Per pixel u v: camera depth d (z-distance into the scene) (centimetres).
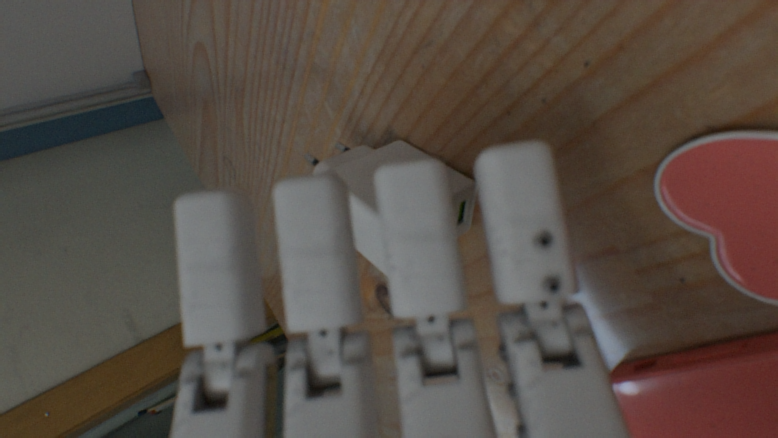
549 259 7.3
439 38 16.0
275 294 52.7
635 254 13.2
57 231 76.2
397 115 19.7
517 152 7.5
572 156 13.5
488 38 14.3
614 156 12.5
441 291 7.3
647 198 12.2
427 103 17.8
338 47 21.3
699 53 9.9
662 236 12.3
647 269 13.0
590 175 13.3
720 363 11.3
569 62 12.4
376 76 19.8
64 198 78.8
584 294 15.3
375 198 16.1
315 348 7.6
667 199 11.0
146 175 86.1
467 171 17.6
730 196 9.9
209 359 7.8
